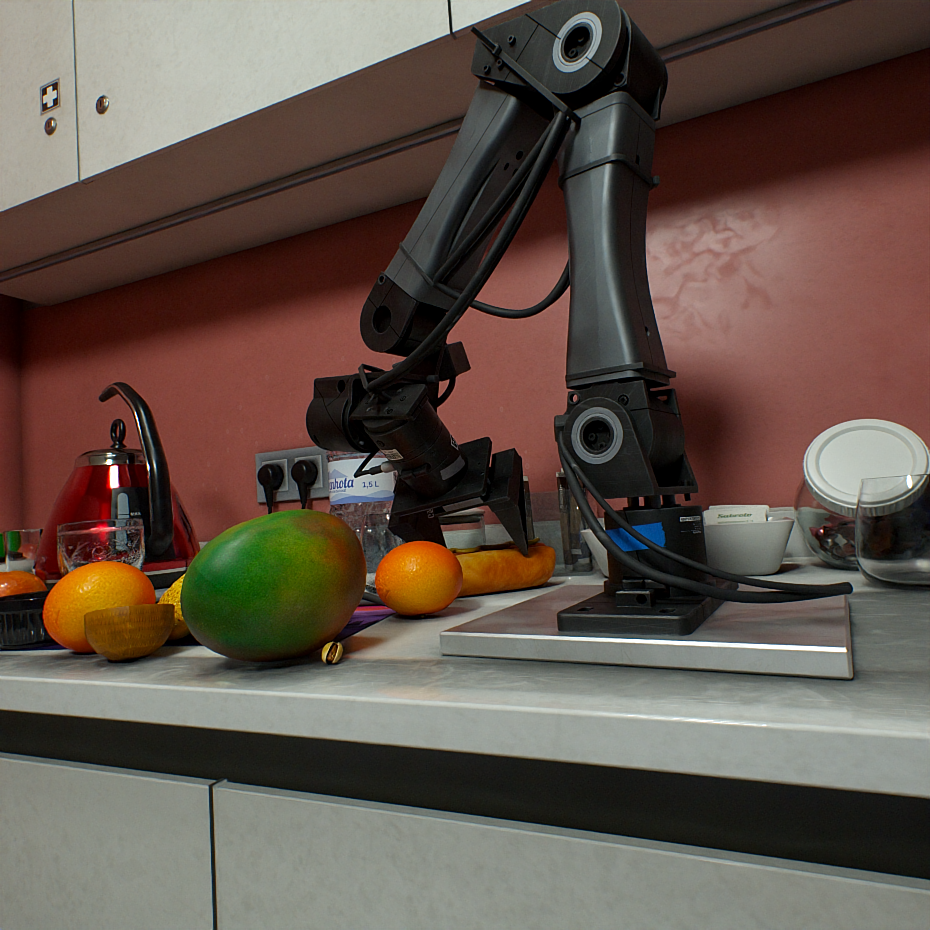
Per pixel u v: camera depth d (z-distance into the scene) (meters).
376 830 0.329
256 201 0.999
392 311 0.558
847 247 0.783
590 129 0.439
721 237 0.842
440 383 1.000
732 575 0.370
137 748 0.470
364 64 0.684
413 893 0.319
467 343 0.984
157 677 0.388
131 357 1.281
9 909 0.442
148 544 0.792
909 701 0.255
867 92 0.781
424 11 0.657
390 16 0.673
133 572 0.490
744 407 0.822
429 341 0.468
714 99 0.824
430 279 0.528
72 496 0.799
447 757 0.370
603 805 0.334
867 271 0.774
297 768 0.412
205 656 0.441
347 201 1.019
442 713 0.295
